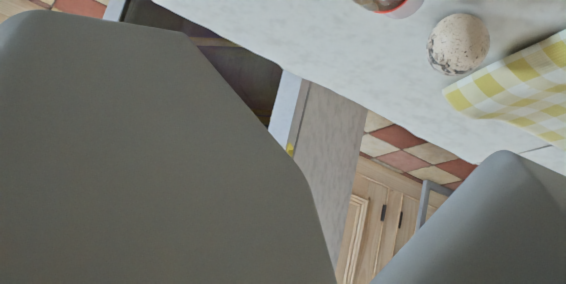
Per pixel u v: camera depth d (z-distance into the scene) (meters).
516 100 0.341
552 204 0.075
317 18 0.336
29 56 0.050
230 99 0.058
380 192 2.599
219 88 0.059
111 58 0.056
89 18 0.061
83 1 1.980
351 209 2.525
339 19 0.333
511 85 0.331
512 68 0.323
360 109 1.634
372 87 0.389
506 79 0.330
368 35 0.340
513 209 0.081
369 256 2.510
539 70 0.315
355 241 2.493
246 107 0.058
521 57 0.316
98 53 0.055
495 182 0.086
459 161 2.434
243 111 0.057
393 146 2.443
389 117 0.421
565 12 0.289
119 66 0.055
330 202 1.472
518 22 0.303
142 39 0.062
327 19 0.335
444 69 0.304
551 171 0.086
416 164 2.547
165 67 0.058
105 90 0.050
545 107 0.353
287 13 0.338
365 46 0.350
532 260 0.075
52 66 0.050
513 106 0.350
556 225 0.074
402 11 0.276
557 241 0.073
